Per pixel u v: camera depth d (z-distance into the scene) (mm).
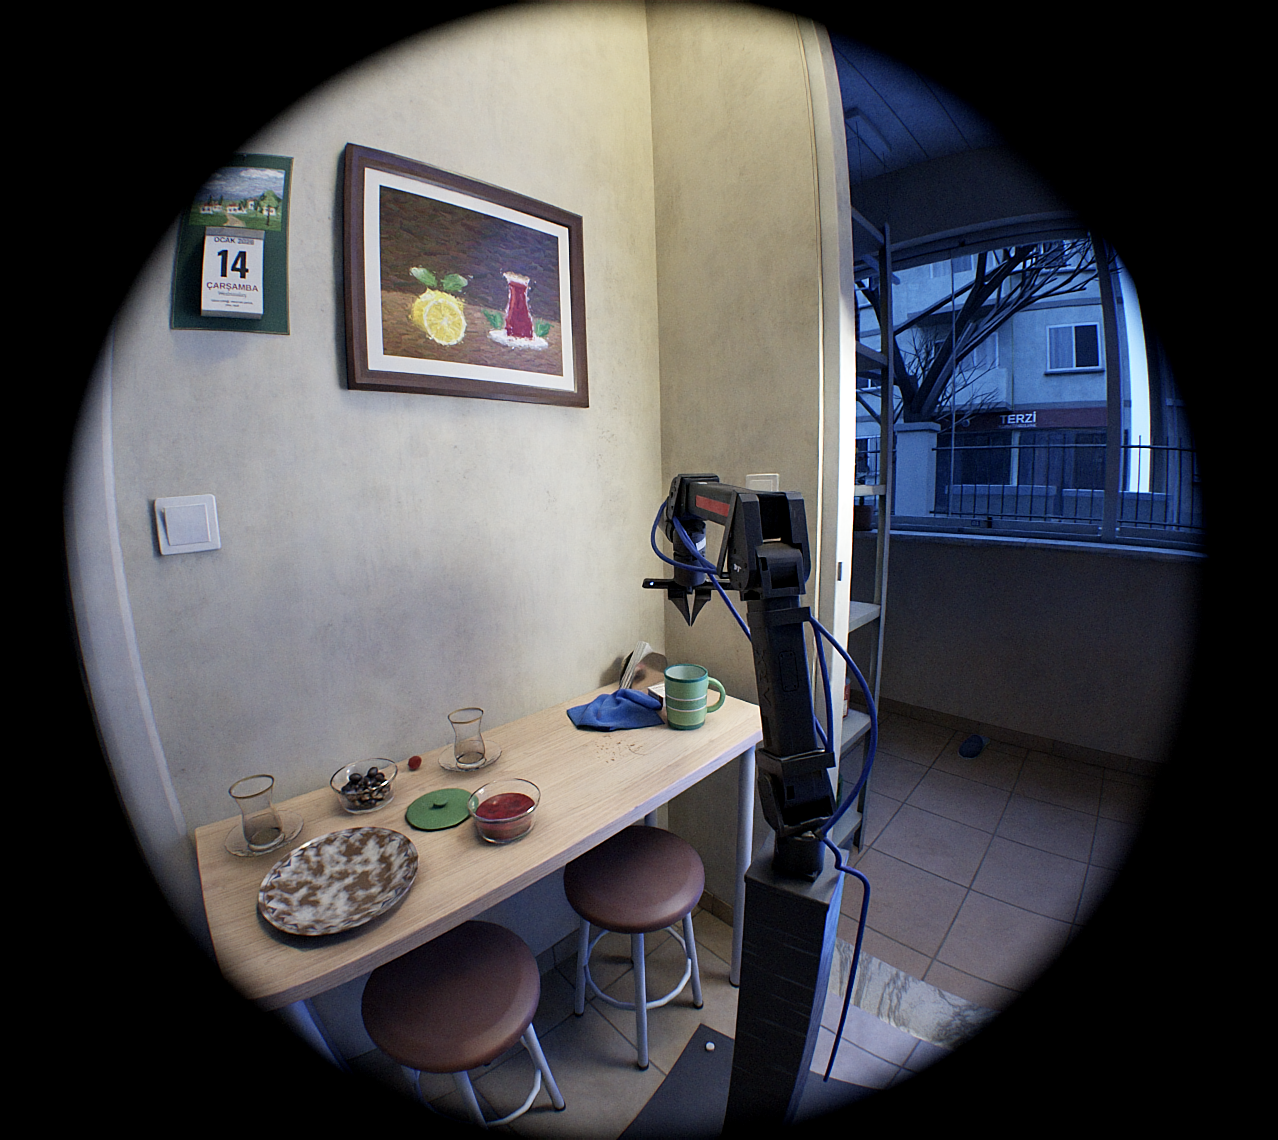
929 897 1377
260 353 696
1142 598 1744
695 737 965
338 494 802
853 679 2759
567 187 1028
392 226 793
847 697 1527
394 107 760
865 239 1264
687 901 931
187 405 639
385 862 625
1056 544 1907
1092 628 1901
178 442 637
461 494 950
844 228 922
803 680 585
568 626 1158
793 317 990
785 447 1048
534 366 1018
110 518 576
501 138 909
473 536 976
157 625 639
